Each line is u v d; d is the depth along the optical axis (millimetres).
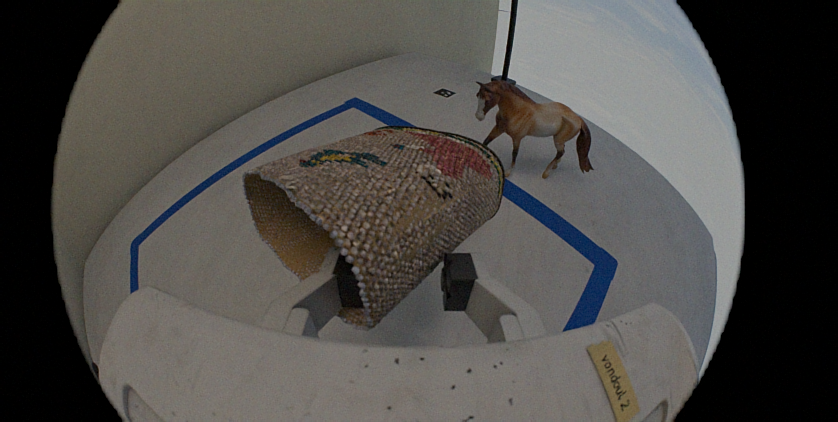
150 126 381
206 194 360
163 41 275
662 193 318
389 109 499
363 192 73
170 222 320
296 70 641
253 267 267
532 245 273
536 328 56
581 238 272
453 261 86
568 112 253
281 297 65
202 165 424
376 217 67
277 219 132
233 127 521
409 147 108
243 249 284
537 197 323
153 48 261
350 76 663
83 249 229
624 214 292
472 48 1136
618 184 338
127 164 358
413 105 508
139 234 301
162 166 469
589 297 218
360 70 697
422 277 87
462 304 84
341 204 67
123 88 242
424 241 78
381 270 65
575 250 262
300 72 655
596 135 447
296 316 59
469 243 281
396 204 73
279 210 134
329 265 82
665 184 337
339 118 485
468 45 1099
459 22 949
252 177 110
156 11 187
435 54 996
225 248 285
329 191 71
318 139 437
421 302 238
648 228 267
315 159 97
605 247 258
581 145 292
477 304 78
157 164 452
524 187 337
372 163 91
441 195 85
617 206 304
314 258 119
